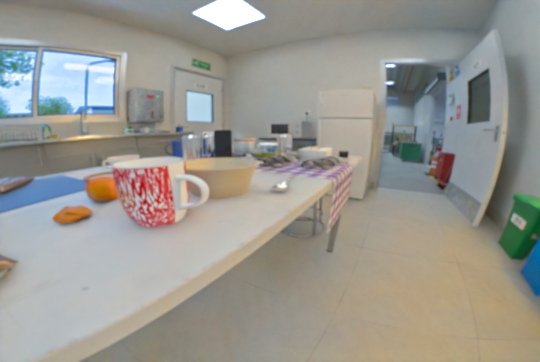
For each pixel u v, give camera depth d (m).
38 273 0.092
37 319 0.052
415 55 1.734
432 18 1.296
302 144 2.828
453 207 1.647
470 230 1.149
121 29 1.518
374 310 0.601
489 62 0.930
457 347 0.310
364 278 0.820
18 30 0.681
